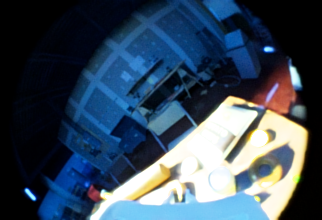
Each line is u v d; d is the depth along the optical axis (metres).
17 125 1.143
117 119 3.214
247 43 0.765
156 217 0.080
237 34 0.754
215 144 0.295
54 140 4.652
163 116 1.020
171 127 2.288
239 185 0.196
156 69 2.611
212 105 1.625
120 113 3.130
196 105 2.047
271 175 0.120
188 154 0.446
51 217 2.244
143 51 2.322
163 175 0.398
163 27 1.988
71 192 4.899
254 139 0.215
